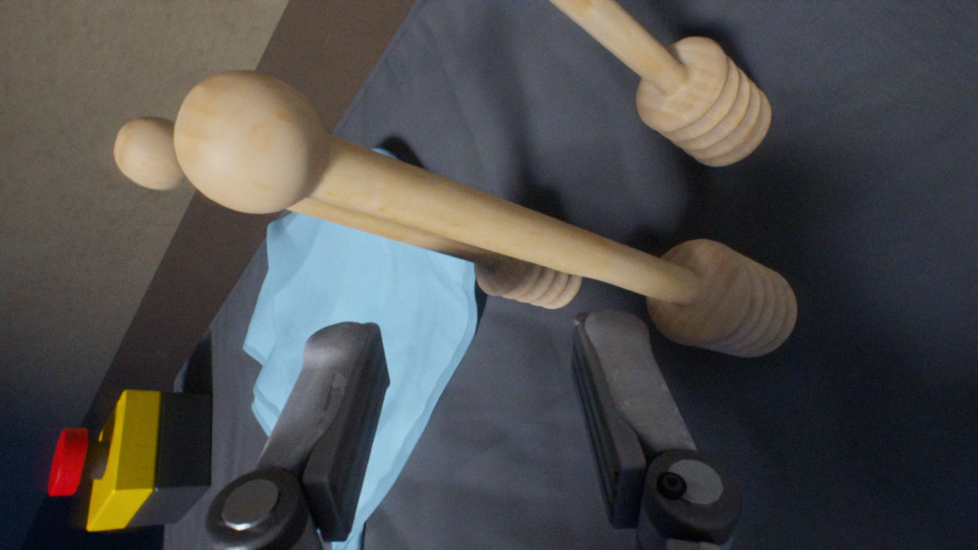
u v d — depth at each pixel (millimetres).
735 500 65
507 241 65
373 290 224
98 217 860
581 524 136
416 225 58
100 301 1009
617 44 96
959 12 98
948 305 91
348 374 89
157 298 1046
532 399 157
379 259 226
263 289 316
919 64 102
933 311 92
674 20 146
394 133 256
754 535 106
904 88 103
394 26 749
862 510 94
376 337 100
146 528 2003
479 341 179
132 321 1078
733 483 67
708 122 110
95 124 739
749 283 93
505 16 207
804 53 118
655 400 81
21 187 782
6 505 1545
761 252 116
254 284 365
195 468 347
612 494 76
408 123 248
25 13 614
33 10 614
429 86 240
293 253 255
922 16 103
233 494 68
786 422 106
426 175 57
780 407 107
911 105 101
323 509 75
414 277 208
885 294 98
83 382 1190
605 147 156
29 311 978
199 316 1124
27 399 1182
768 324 100
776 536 103
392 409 202
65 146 752
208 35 689
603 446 79
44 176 778
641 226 141
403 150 246
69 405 1244
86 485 1588
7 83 667
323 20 715
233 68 732
